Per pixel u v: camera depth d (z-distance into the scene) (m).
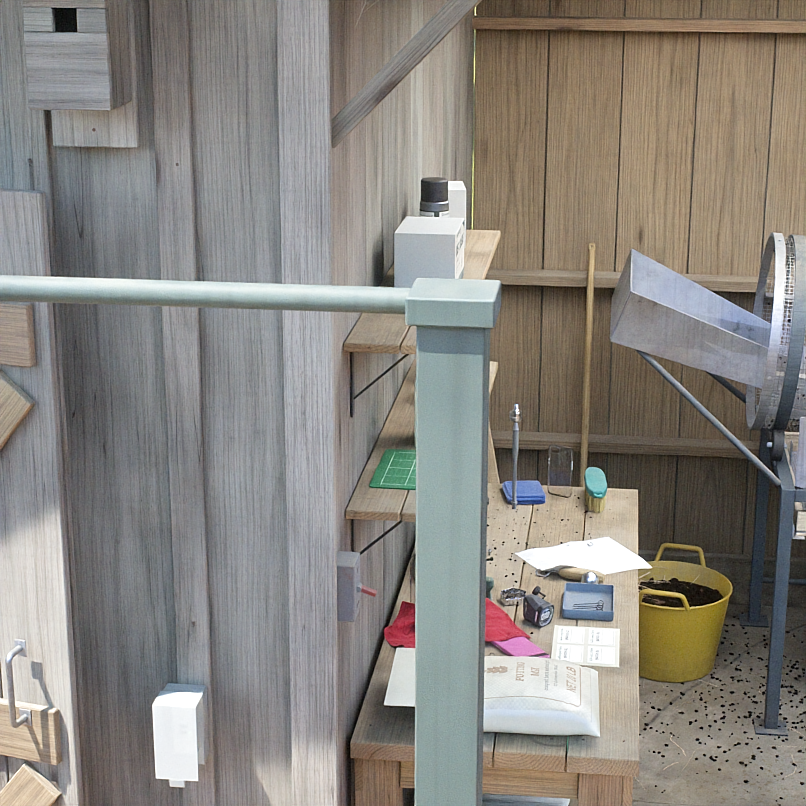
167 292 1.770
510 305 6.041
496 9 5.743
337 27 3.053
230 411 3.103
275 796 3.330
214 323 3.056
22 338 2.908
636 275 5.642
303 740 3.262
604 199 5.886
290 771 3.309
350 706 3.541
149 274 3.045
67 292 1.784
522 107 5.829
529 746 3.423
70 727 3.137
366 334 3.303
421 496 1.777
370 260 3.576
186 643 3.235
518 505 4.723
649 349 5.171
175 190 2.974
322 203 2.945
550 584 4.200
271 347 3.056
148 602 3.240
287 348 3.031
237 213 2.990
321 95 2.889
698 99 5.745
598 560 4.338
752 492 6.130
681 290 5.602
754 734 5.285
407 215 4.161
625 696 3.631
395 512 3.336
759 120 5.739
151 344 3.084
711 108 5.748
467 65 5.573
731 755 5.160
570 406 6.123
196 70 2.924
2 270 2.905
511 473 6.228
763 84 5.702
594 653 3.824
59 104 2.806
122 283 1.779
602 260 5.950
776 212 5.823
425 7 4.362
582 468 5.964
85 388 3.126
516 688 3.472
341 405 3.268
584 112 5.807
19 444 2.996
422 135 4.408
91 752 3.354
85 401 3.134
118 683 3.300
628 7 5.685
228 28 2.896
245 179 2.970
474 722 1.847
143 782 3.359
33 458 2.994
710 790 4.964
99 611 3.259
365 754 3.445
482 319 1.701
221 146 2.958
